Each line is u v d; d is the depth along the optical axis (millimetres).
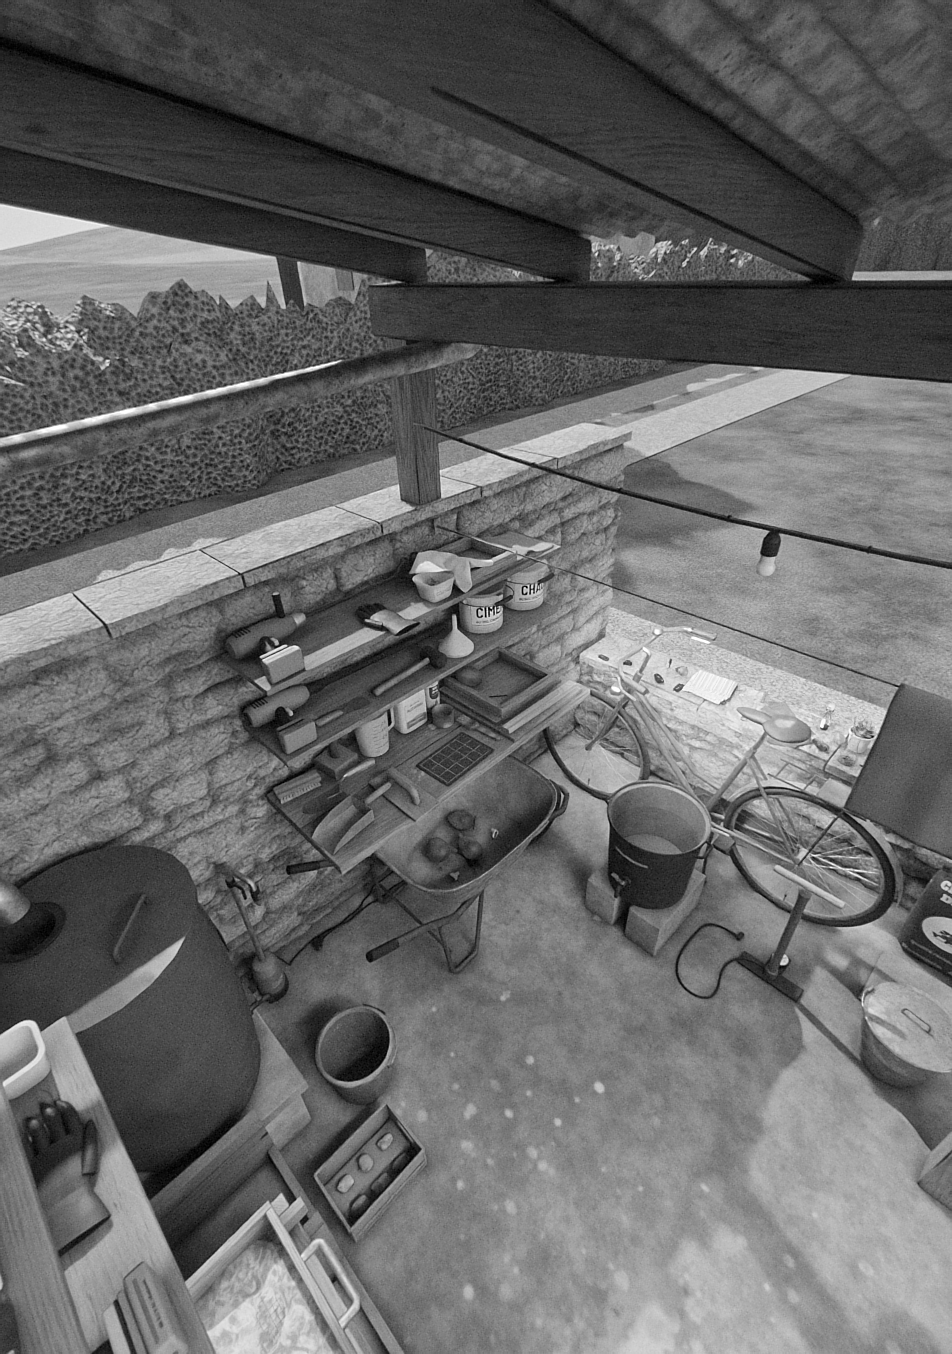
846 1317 1798
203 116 968
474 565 2267
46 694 1705
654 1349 1765
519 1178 2102
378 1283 1907
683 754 2904
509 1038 2471
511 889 3032
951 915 2451
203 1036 1730
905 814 1557
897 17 583
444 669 2378
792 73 677
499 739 2545
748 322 1313
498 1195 2068
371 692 2280
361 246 1879
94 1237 999
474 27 550
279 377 1694
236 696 2117
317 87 842
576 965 2702
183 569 2003
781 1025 2458
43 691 1698
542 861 3160
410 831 2872
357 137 1031
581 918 2886
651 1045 2422
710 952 2720
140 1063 1577
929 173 964
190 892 1717
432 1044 2466
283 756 2016
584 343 1598
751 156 894
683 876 2556
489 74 576
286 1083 2098
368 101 878
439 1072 2382
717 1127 2192
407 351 1922
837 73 690
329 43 479
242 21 454
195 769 2128
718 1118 2214
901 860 2735
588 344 1591
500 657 2967
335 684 2333
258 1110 2036
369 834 2178
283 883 2677
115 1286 950
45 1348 713
